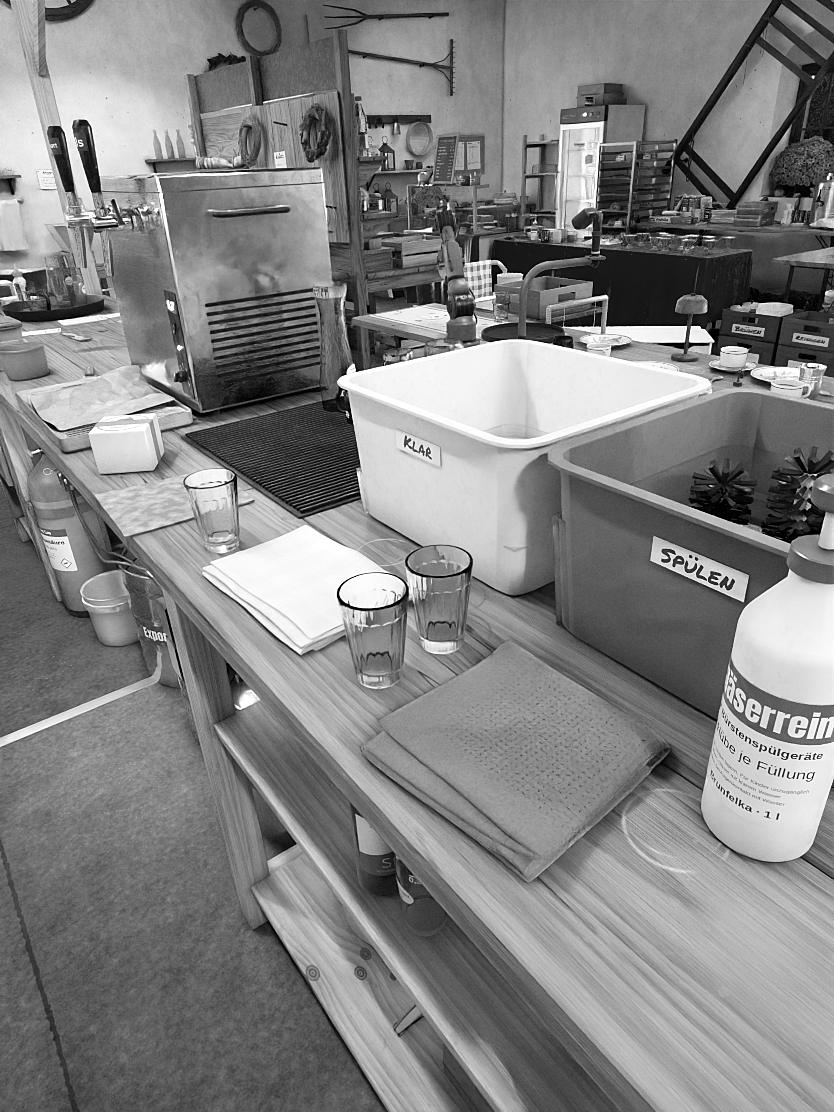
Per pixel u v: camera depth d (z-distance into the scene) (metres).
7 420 2.397
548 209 8.873
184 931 1.525
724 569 0.582
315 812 1.078
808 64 6.435
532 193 8.991
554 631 0.790
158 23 6.494
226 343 1.454
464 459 0.815
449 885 0.522
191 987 1.420
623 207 7.487
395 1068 1.161
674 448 0.824
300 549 0.954
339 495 1.114
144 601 2.099
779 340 4.632
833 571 0.429
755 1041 0.421
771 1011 0.435
